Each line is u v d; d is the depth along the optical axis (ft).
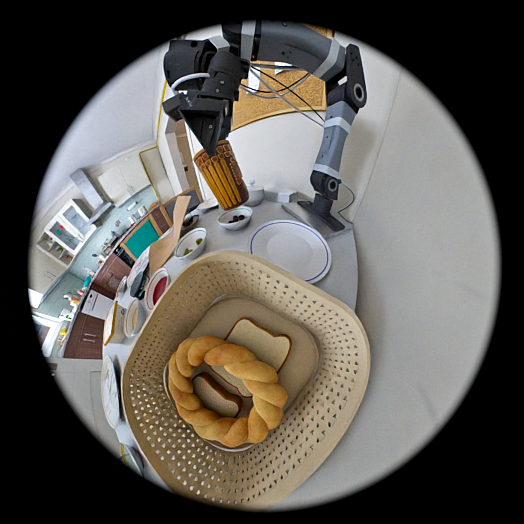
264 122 0.495
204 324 0.377
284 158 0.976
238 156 1.223
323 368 0.217
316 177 0.570
